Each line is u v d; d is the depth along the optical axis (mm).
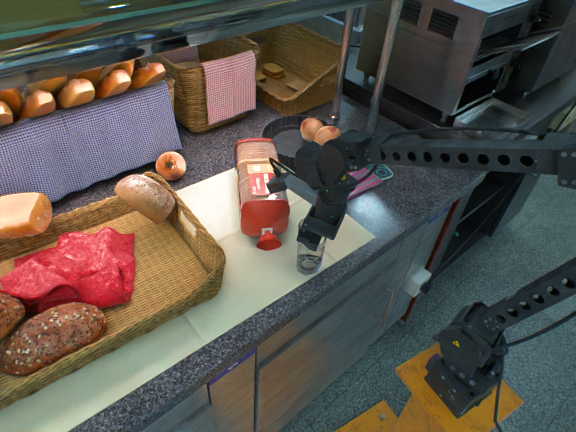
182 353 804
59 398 728
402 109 1488
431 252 1564
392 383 1701
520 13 1304
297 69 1698
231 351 816
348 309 1233
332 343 1309
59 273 855
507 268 2208
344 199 807
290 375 1205
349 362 1586
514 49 1181
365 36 1500
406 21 1355
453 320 735
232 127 1403
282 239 1043
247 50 1375
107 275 864
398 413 1615
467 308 738
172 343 818
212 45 1500
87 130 1011
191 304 863
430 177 1280
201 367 788
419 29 1335
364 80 1611
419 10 1306
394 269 1324
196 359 799
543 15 1422
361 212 1140
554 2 1380
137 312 854
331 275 972
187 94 1243
